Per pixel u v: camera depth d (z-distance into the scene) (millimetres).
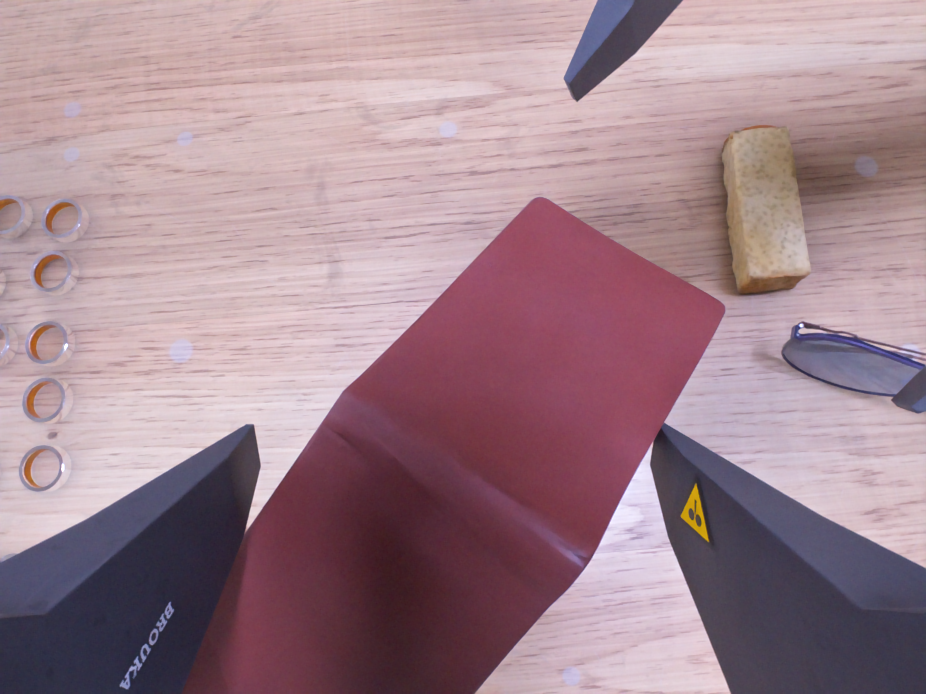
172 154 371
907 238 346
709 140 362
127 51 387
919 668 63
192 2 394
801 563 80
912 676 63
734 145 330
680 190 356
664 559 314
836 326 337
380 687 112
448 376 120
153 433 336
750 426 327
